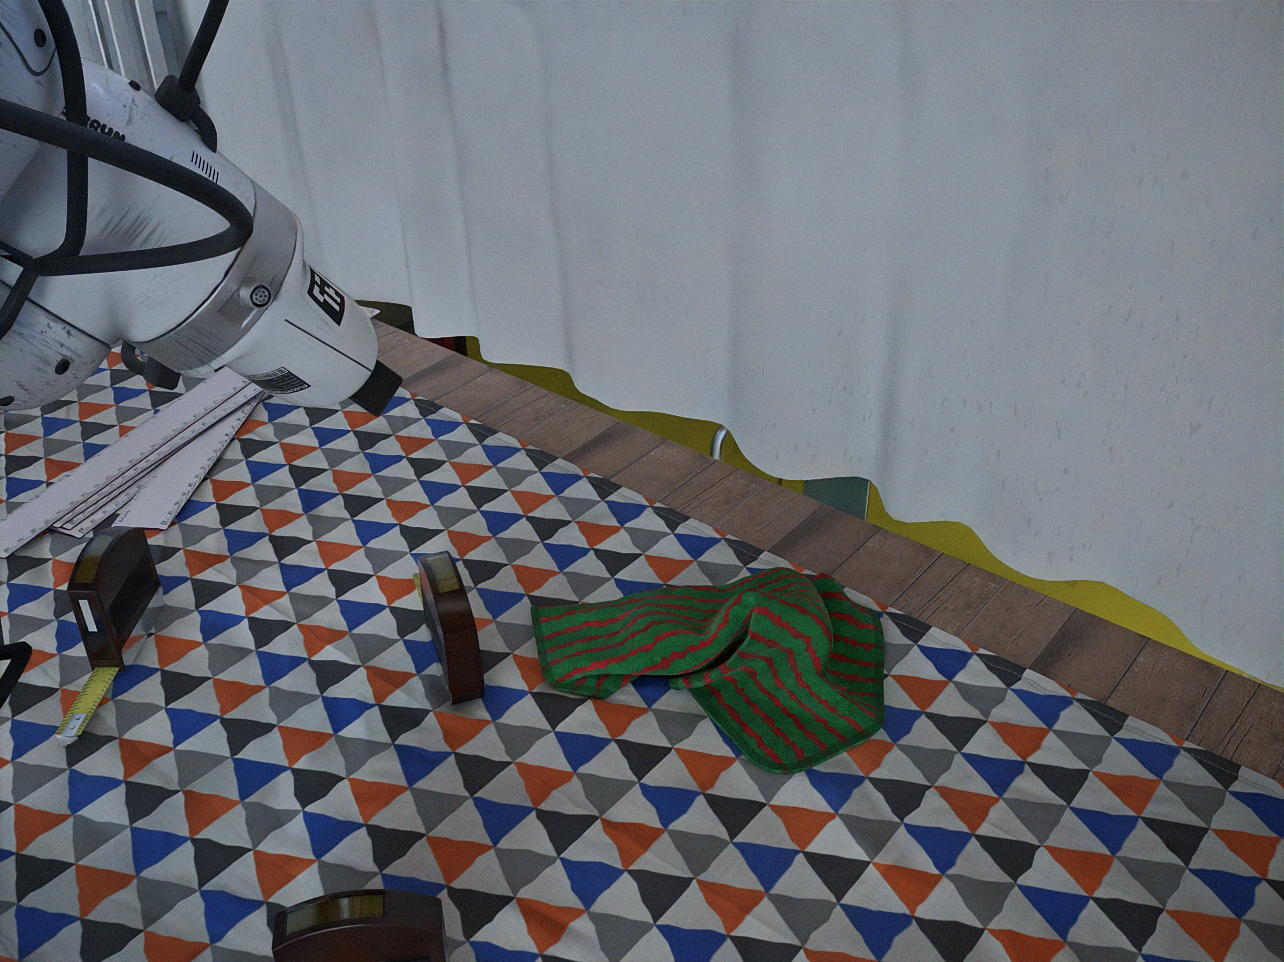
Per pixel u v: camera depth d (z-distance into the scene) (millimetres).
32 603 665
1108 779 551
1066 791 546
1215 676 607
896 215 651
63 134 242
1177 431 600
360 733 581
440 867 516
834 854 518
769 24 625
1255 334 546
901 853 518
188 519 730
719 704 591
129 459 769
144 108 402
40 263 372
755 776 556
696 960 477
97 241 396
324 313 463
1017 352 631
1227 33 509
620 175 740
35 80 325
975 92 584
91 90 387
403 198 870
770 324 709
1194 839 522
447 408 836
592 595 666
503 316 870
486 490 752
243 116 990
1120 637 633
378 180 922
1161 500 622
